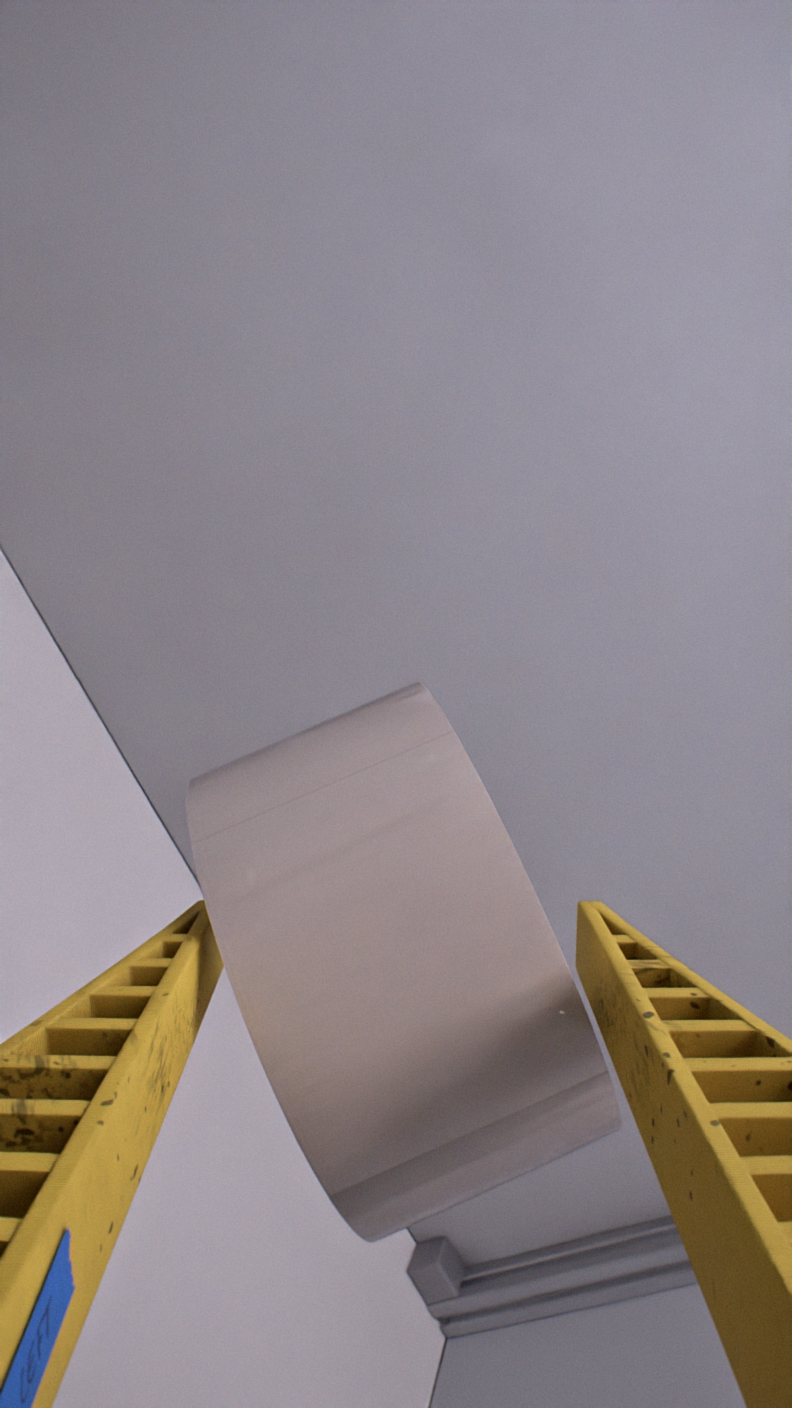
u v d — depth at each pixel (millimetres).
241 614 596
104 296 570
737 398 490
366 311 531
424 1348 630
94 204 558
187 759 632
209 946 155
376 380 538
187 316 559
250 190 532
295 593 583
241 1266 527
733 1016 123
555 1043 144
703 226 475
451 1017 141
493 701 565
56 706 609
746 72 454
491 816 148
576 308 501
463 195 502
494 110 488
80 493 606
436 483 543
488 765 575
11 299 587
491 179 497
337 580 573
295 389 552
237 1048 609
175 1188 512
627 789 556
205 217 542
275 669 598
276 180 527
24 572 632
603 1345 582
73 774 594
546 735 561
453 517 545
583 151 482
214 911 148
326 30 501
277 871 149
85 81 542
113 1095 104
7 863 516
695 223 476
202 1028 590
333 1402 538
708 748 537
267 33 509
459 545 548
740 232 471
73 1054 120
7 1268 77
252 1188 563
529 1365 597
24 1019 479
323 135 514
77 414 594
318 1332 554
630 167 478
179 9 518
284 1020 141
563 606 540
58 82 546
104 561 613
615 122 475
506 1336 630
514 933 142
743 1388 84
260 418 562
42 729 588
